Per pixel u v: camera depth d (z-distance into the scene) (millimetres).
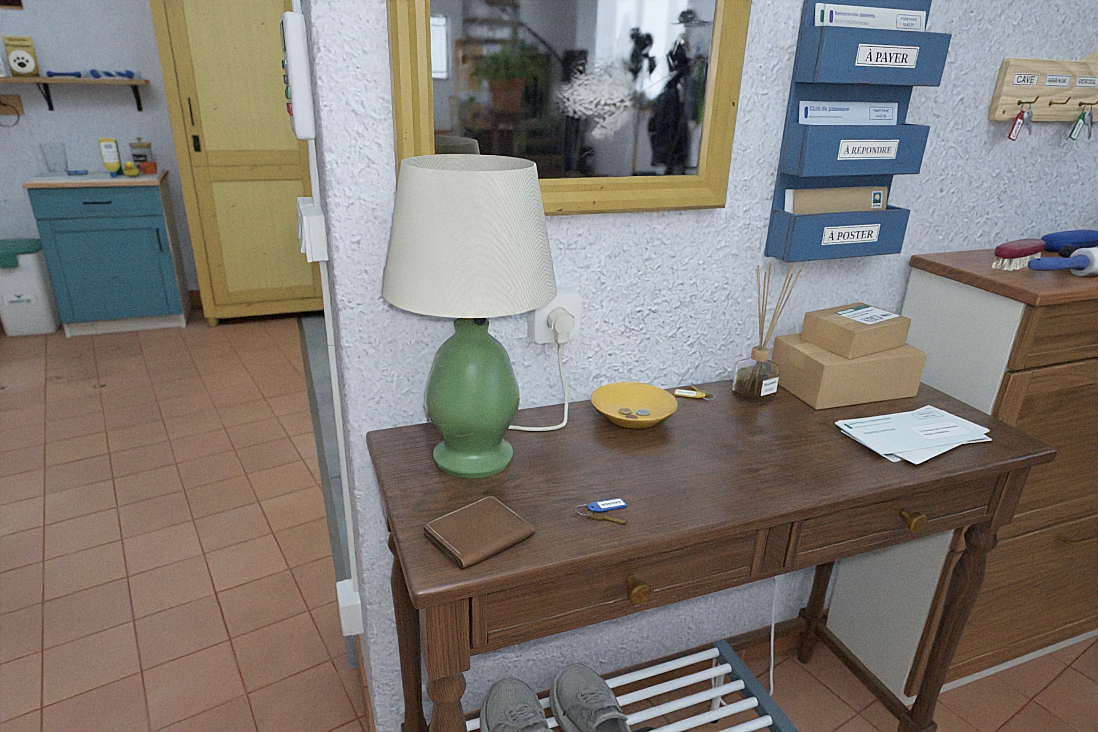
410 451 1086
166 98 3367
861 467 1084
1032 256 1378
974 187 1448
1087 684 1747
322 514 2299
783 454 1114
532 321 1166
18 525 2196
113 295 3632
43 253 3632
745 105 1185
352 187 1008
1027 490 1450
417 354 1144
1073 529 1575
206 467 2538
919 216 1424
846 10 1163
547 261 917
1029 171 1488
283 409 2976
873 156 1236
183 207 3953
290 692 1650
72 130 3634
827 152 1198
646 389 1263
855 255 1310
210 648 1765
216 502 2342
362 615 1426
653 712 1378
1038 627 1704
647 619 1596
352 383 1123
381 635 1338
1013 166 1465
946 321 1388
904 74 1194
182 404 2990
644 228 1206
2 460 2539
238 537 2175
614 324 1259
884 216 1299
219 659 1733
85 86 3583
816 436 1173
